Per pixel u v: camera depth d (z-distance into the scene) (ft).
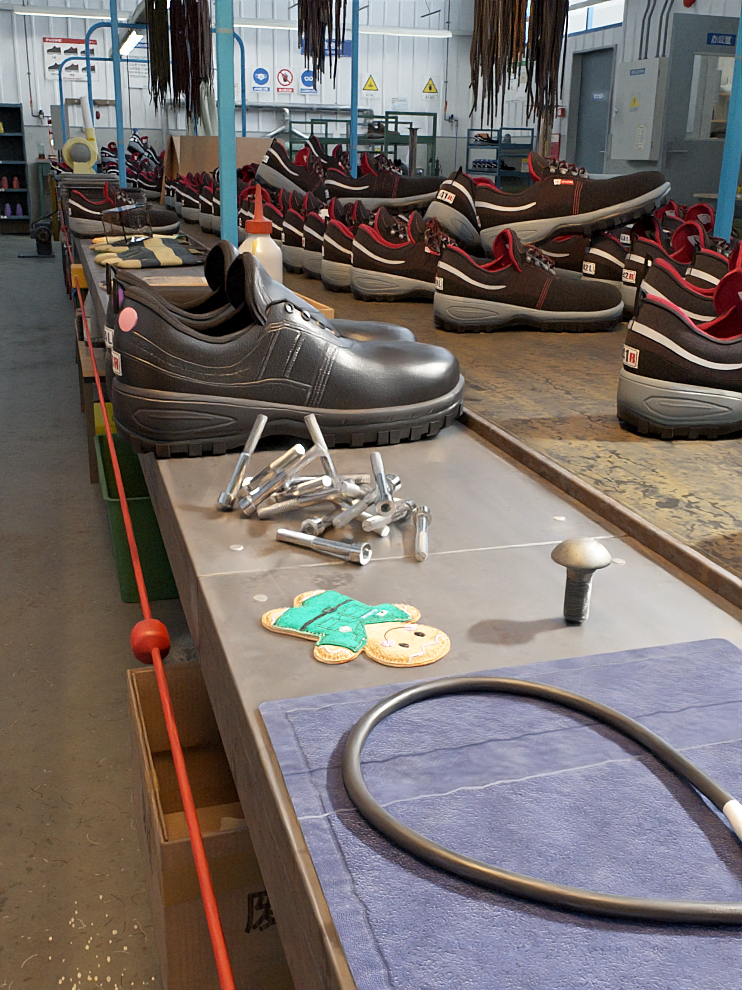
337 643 1.669
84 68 39.015
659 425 2.975
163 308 2.618
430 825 1.239
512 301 4.717
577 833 1.230
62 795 5.377
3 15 37.759
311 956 1.137
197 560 2.042
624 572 2.028
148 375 2.636
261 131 41.605
